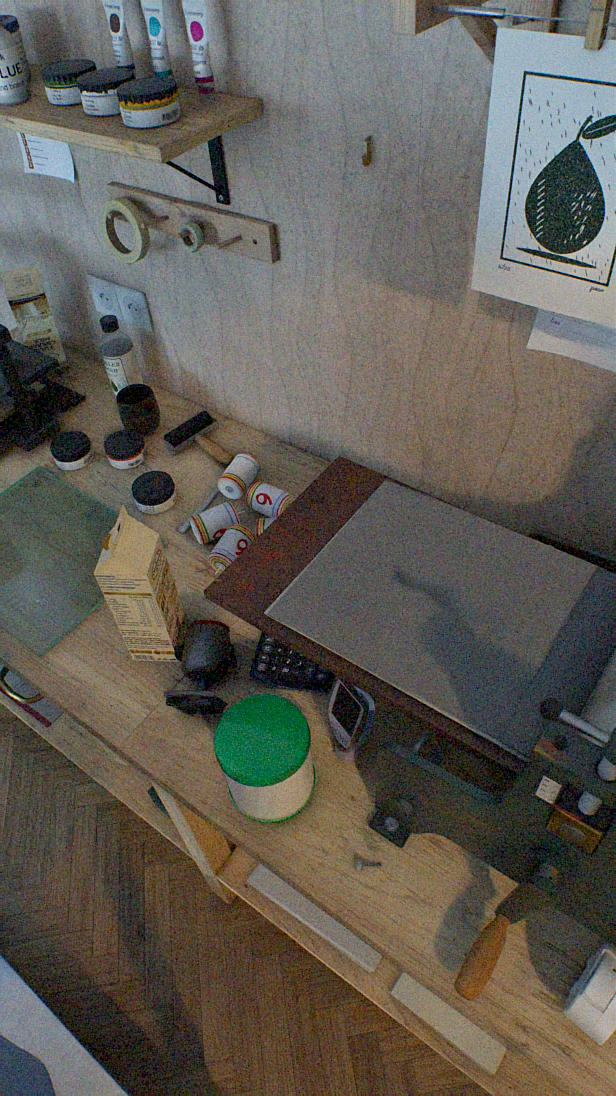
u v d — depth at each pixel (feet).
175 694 3.122
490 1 2.346
